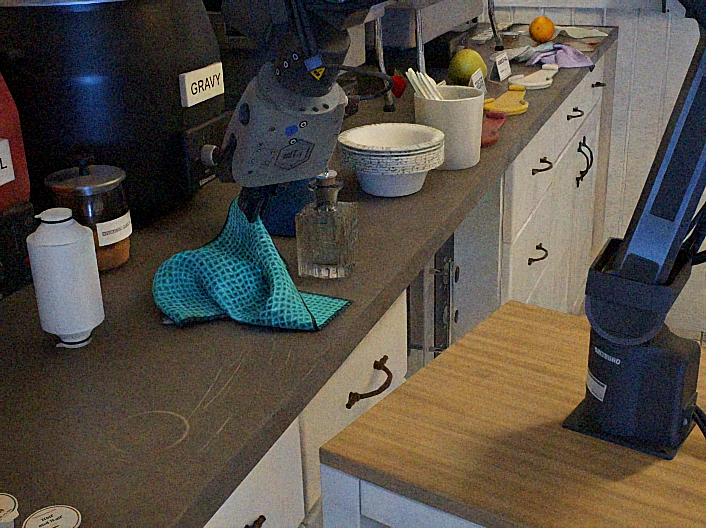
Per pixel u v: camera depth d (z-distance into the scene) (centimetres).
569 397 84.5
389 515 76.2
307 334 89.3
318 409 93.5
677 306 287.7
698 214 79.0
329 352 86.3
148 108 110.8
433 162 124.7
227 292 93.3
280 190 93.6
